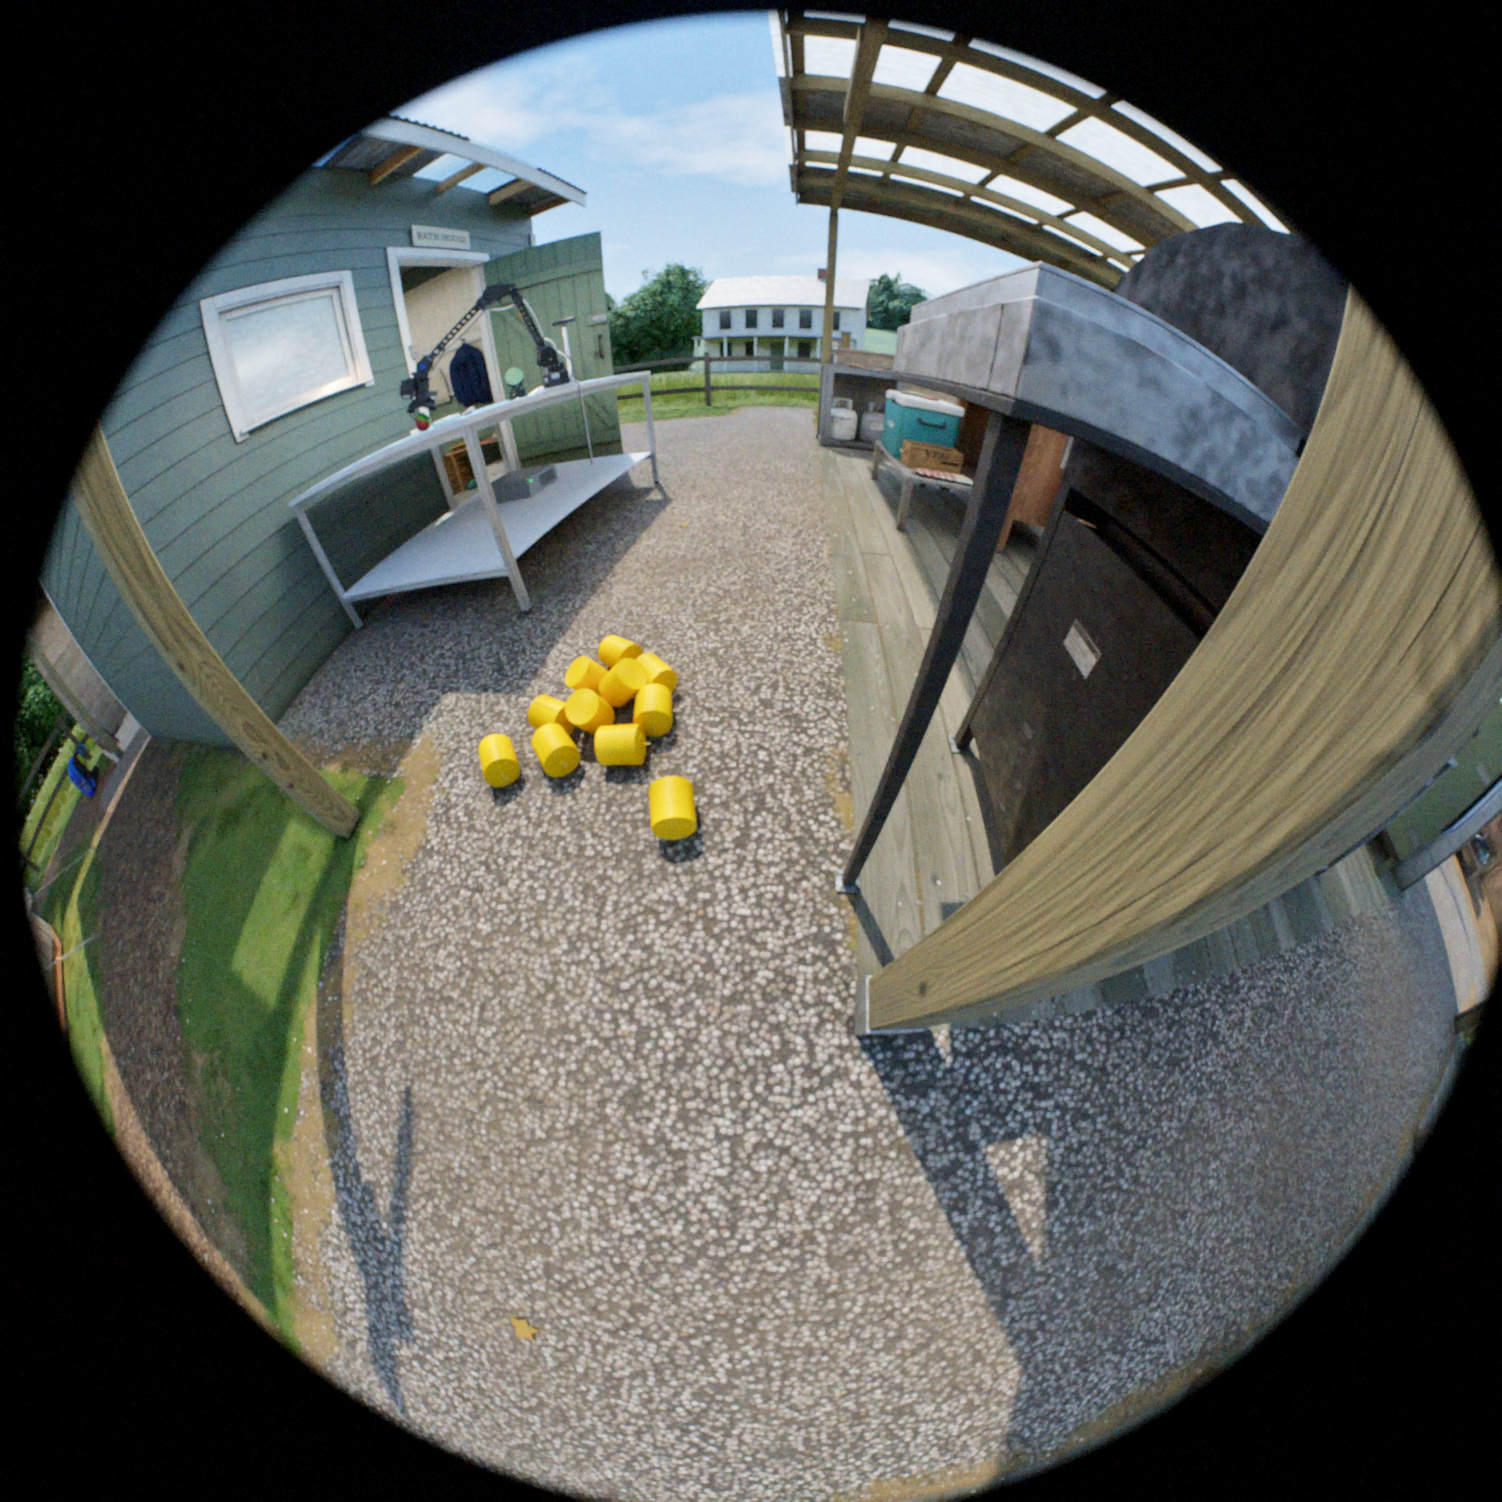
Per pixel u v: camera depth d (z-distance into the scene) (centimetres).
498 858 85.0
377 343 94.1
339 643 146.1
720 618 140.4
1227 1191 28.6
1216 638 10.3
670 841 89.6
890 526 200.5
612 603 147.9
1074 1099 54.1
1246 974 61.4
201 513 49.1
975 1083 59.1
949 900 81.6
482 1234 36.3
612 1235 41.5
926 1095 58.6
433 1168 42.4
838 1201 47.5
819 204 167.6
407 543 164.4
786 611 143.5
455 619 148.3
